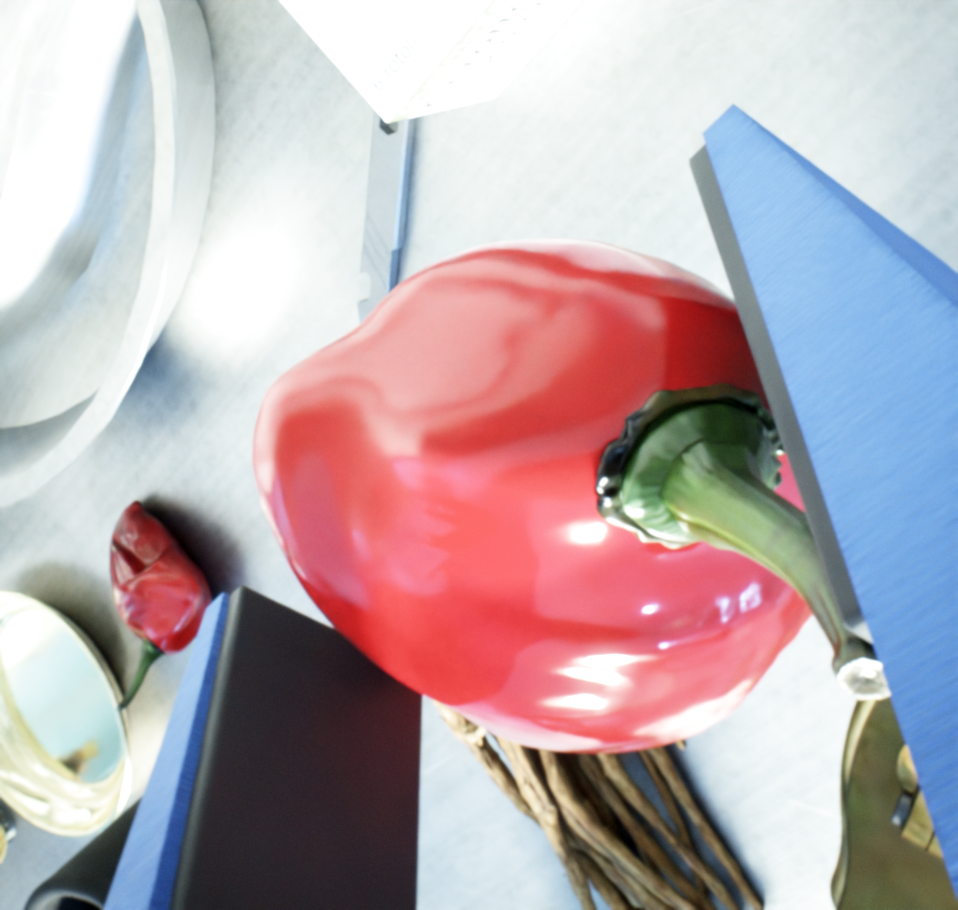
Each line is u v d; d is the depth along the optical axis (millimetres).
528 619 68
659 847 312
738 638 69
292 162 352
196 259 378
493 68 290
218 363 380
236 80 358
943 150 258
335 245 348
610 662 69
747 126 63
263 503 76
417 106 271
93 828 428
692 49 284
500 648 70
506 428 64
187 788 76
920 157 261
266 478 75
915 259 52
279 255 360
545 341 66
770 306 52
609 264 70
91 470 419
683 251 293
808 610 75
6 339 425
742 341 66
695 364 64
